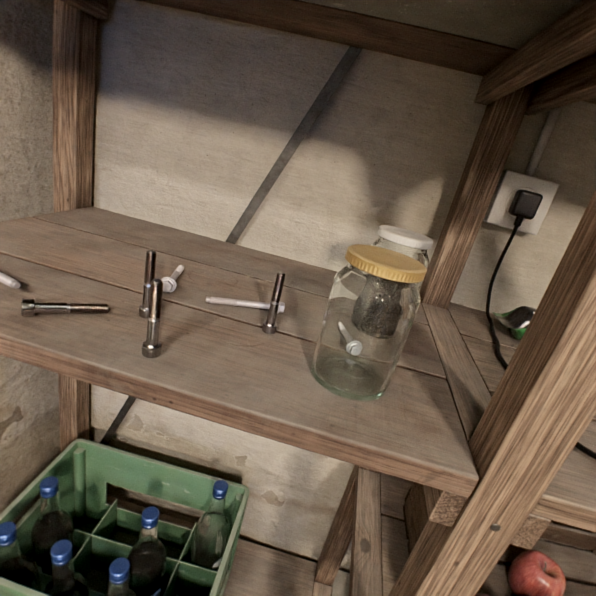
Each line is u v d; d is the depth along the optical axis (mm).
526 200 561
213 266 562
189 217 714
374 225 665
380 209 654
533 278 653
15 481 831
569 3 287
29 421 827
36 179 674
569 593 597
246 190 679
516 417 254
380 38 489
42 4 583
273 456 885
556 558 656
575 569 642
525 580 558
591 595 600
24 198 660
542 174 595
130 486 839
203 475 804
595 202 231
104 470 832
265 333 406
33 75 609
